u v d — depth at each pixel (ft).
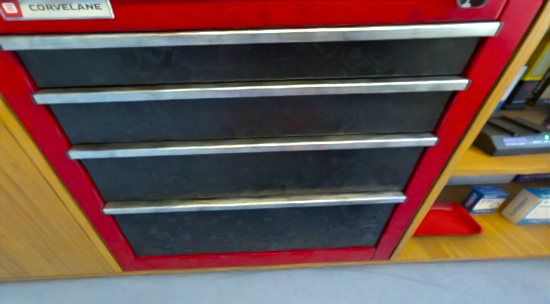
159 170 1.619
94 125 1.397
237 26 1.088
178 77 1.245
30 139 1.416
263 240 2.151
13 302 2.415
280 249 2.250
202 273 2.611
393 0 1.046
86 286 2.524
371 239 2.202
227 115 1.387
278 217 1.961
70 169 1.556
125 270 2.339
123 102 1.317
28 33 1.084
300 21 1.083
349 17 1.079
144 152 1.439
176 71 1.226
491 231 2.645
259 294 2.411
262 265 2.373
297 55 1.197
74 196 1.706
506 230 2.653
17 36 1.057
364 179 1.733
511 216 2.737
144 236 2.059
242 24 1.083
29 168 1.532
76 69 1.204
